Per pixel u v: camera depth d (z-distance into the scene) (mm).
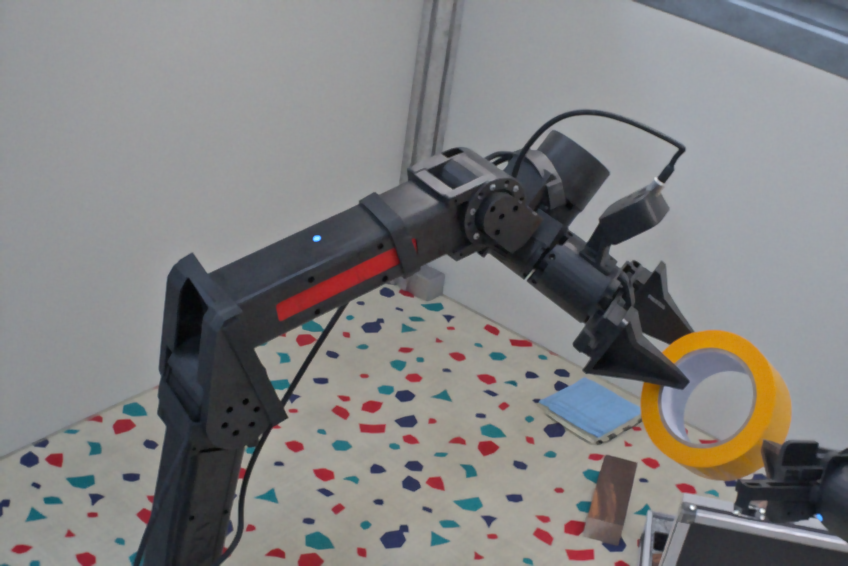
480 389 1682
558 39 1624
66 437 1466
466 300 1865
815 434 1551
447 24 1691
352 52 1623
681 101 1536
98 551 1305
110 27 1292
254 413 923
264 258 926
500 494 1490
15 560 1271
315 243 935
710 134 1524
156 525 989
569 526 1454
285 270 912
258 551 1345
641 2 495
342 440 1542
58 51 1250
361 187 1759
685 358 1022
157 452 1469
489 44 1697
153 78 1371
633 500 1512
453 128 1782
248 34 1460
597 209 1666
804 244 1485
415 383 1674
